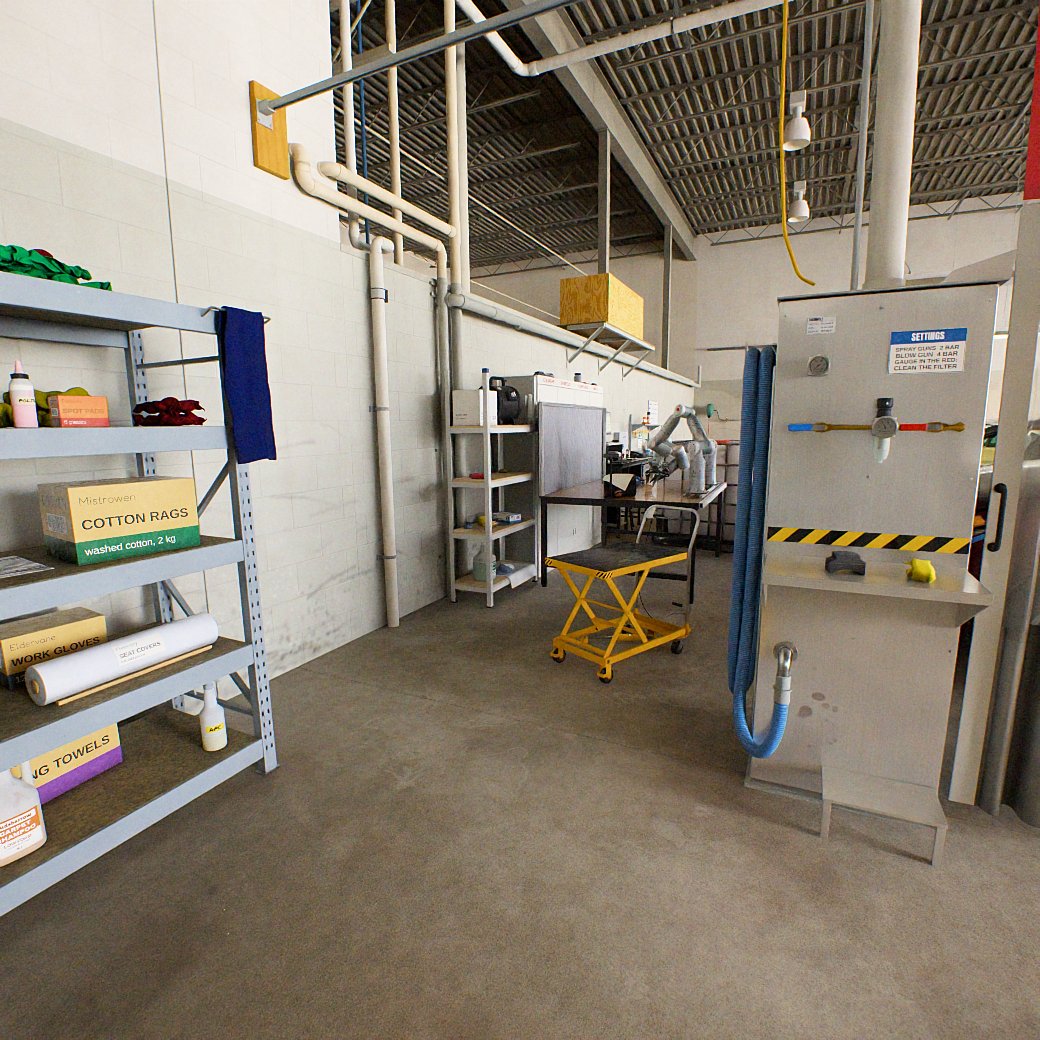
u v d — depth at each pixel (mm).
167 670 1960
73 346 2212
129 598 2472
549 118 8571
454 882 1742
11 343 2030
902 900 1635
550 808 2083
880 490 1854
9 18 1936
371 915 1621
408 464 4196
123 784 1971
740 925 1570
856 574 1728
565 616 4213
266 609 3138
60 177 2124
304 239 3199
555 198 11667
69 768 1936
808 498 1953
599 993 1384
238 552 2129
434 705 2878
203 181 2640
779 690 2001
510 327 5475
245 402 2035
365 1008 1351
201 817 2041
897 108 1795
